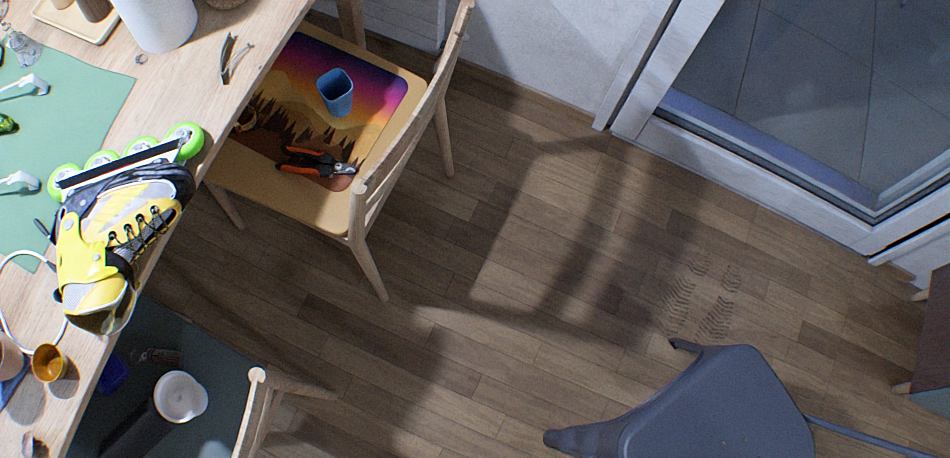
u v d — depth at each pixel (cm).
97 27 107.3
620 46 149.7
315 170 129.0
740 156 170.3
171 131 98.9
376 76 138.0
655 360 166.9
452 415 160.6
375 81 137.6
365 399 160.9
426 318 168.2
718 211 180.9
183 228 172.8
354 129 133.9
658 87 157.3
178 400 108.0
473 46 177.8
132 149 97.9
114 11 108.5
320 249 172.7
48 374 87.0
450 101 187.9
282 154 131.6
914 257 163.1
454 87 189.4
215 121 102.6
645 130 177.7
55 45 106.6
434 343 166.2
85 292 78.9
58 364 88.0
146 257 94.9
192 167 99.9
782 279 175.2
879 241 166.5
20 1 110.0
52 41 106.9
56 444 84.6
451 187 179.7
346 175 130.7
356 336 165.9
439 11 156.5
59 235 83.9
